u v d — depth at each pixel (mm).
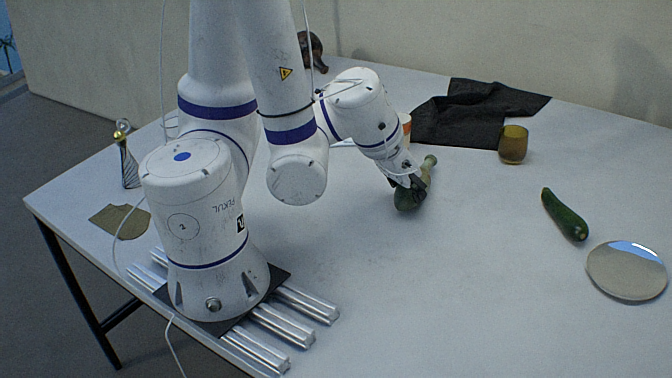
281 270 1019
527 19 1654
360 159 1416
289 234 1171
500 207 1183
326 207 1245
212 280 889
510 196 1215
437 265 1044
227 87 924
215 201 825
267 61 764
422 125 1535
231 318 920
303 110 823
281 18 740
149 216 1271
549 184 1241
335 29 2167
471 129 1498
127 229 1230
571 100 1702
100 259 1145
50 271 2371
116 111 3731
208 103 914
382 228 1160
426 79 1845
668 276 927
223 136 935
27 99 4639
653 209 1112
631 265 969
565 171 1282
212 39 869
